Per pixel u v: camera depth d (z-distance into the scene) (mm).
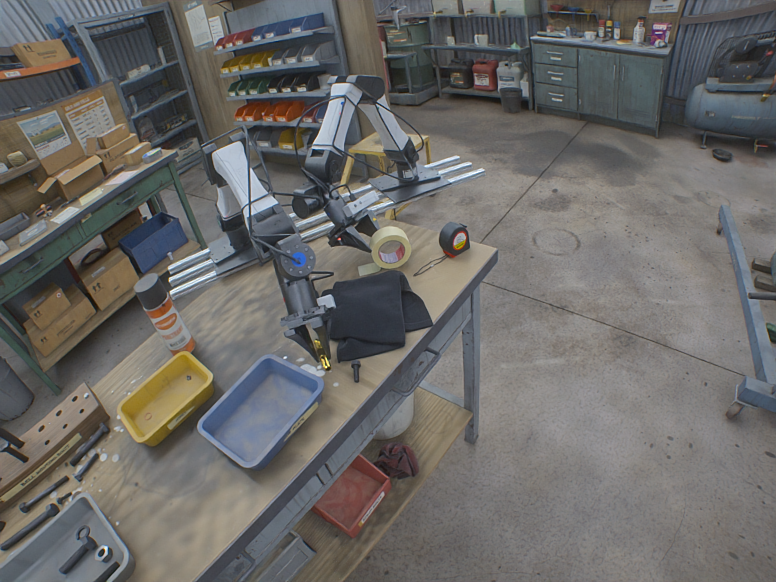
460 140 3877
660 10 3239
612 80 3496
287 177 3795
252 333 954
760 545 1063
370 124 3129
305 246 695
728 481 1215
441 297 952
